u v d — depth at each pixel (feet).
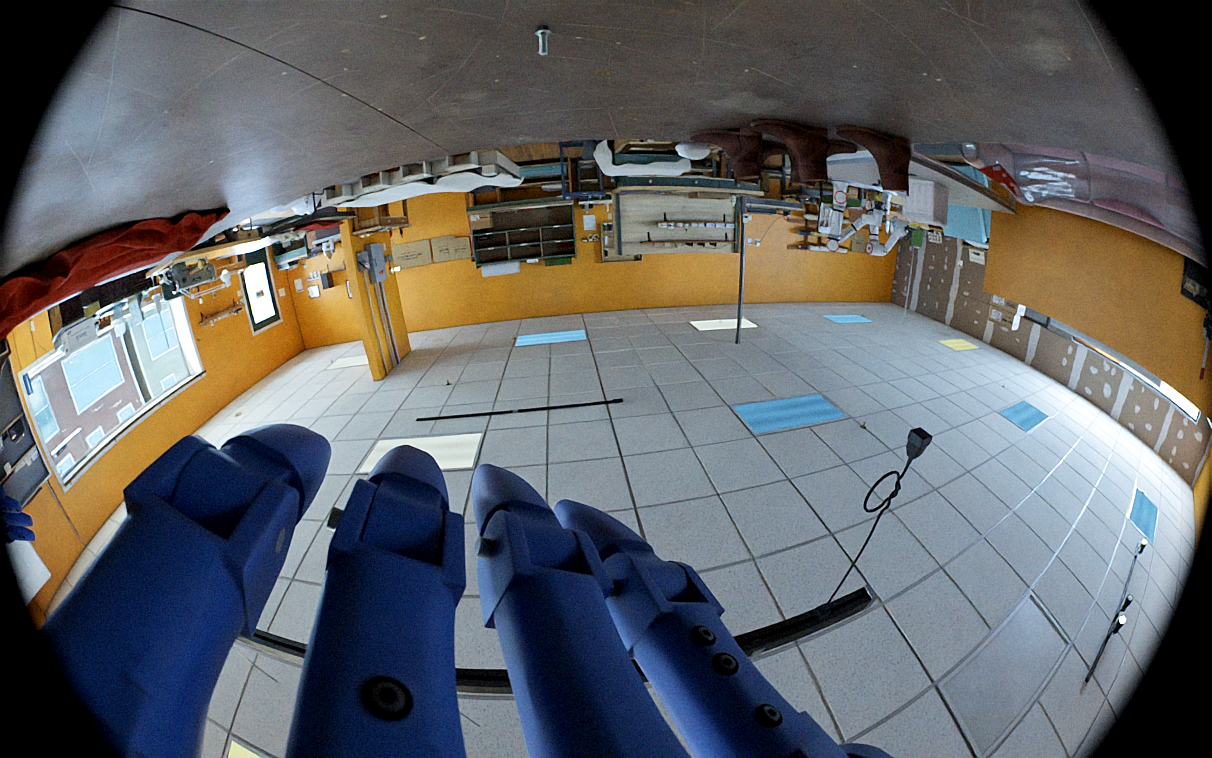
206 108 0.720
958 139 1.692
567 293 23.082
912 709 2.535
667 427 10.759
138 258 1.814
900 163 2.347
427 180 8.463
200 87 0.547
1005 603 3.190
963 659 2.804
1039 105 0.547
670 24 1.222
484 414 11.889
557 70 1.792
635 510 7.755
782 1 0.858
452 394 13.582
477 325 22.841
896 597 4.539
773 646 2.758
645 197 14.001
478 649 4.705
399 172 7.611
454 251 20.838
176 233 1.863
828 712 3.117
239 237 6.992
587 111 2.744
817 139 2.737
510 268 20.915
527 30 1.236
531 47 1.431
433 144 3.106
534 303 23.084
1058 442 6.327
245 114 1.021
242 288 14.854
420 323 22.564
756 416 10.960
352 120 1.832
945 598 4.041
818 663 3.915
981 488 6.139
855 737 2.574
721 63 1.643
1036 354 11.922
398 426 11.431
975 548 4.691
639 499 8.048
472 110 2.334
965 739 1.519
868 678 3.365
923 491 6.738
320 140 1.964
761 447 9.443
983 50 0.511
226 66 0.555
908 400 10.868
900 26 0.709
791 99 2.080
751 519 7.115
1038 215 4.363
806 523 6.741
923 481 7.048
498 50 1.407
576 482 8.709
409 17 0.887
